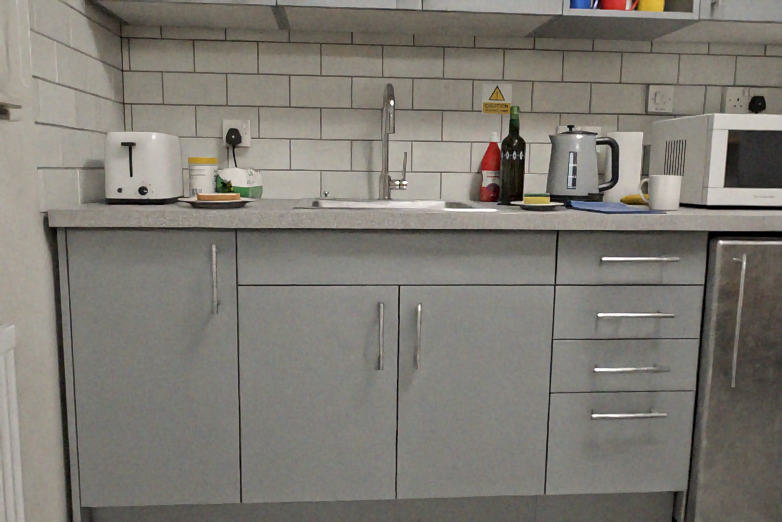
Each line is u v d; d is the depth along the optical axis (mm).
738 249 1634
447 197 2200
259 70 2095
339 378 1639
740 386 1686
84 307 1564
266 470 1657
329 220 1542
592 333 1676
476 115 2170
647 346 1693
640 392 1710
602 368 1650
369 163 2164
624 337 1685
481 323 1649
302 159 2145
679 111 2223
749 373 1683
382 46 2118
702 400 1698
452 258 1620
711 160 1807
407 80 2137
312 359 1627
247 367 1616
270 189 2150
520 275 1640
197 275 1575
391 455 1678
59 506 1597
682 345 1700
